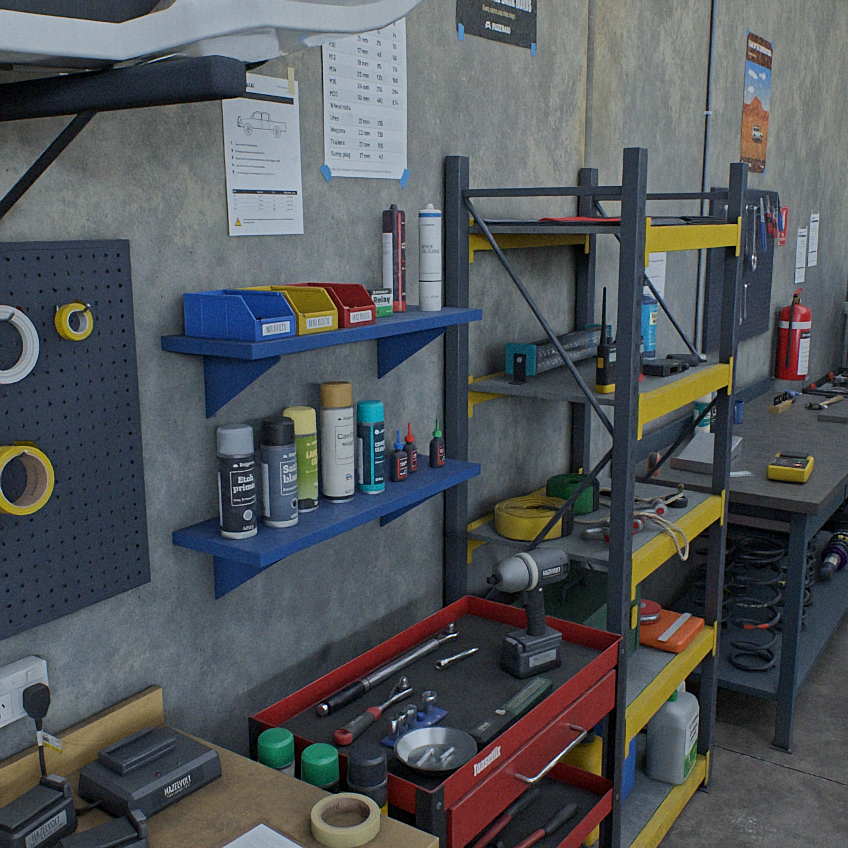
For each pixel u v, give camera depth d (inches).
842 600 162.01
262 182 73.70
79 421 61.48
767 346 200.31
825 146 223.58
